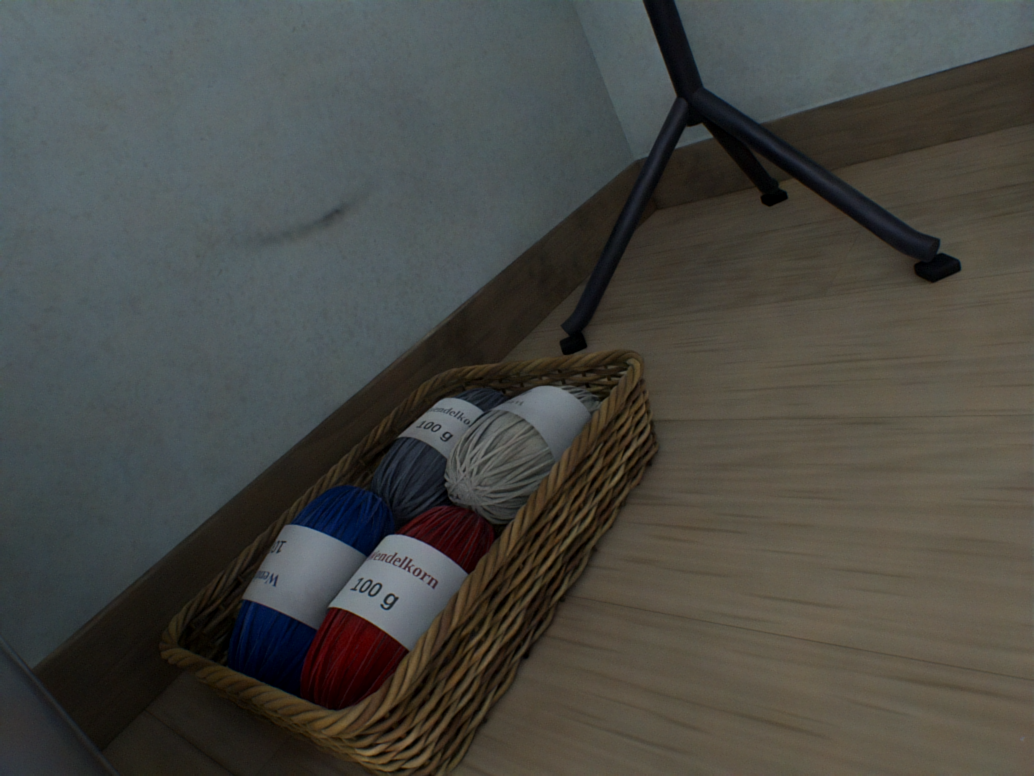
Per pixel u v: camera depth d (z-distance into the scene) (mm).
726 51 958
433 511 464
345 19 747
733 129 686
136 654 560
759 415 552
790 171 663
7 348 517
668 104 1046
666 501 512
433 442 557
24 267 527
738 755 328
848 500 435
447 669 372
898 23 831
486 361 858
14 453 517
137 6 594
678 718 358
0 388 513
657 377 674
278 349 677
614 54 1046
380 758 356
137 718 558
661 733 355
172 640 471
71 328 549
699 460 536
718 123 697
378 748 351
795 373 580
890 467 443
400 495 540
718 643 387
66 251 549
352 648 391
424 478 543
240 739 485
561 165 996
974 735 290
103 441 562
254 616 458
